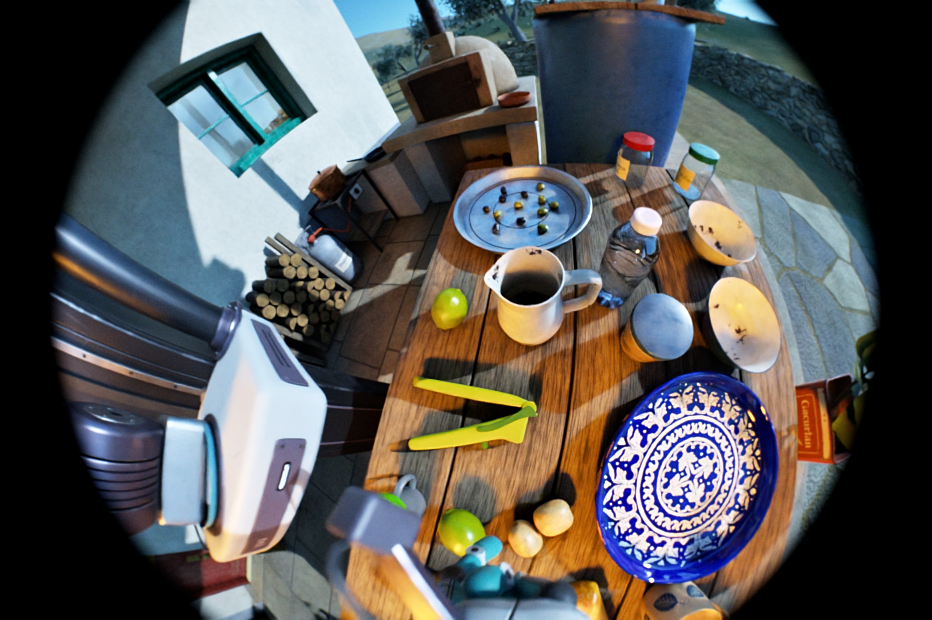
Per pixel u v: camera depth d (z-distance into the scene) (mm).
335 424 396
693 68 2219
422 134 1110
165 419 84
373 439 526
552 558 161
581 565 143
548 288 313
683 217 322
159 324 130
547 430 256
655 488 159
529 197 467
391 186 1617
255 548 83
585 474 211
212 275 848
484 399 272
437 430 300
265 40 606
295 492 131
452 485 252
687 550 92
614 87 309
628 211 373
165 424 81
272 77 886
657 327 204
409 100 1011
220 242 873
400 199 1745
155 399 101
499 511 217
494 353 333
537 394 284
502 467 249
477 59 744
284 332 1140
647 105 309
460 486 249
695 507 120
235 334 181
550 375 291
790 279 567
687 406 191
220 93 617
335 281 1527
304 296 1242
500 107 926
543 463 236
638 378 245
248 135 967
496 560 178
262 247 1161
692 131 1454
